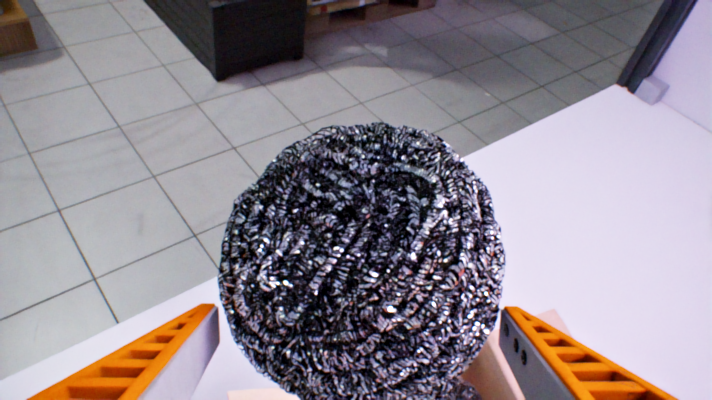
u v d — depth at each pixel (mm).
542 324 134
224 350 512
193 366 125
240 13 2008
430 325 125
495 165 775
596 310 617
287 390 132
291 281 133
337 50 2472
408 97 2292
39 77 2003
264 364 134
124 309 1395
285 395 398
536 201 734
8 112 1846
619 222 731
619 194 774
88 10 2385
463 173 136
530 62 2686
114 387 99
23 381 461
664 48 933
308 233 138
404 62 2491
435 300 119
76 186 1660
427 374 128
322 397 128
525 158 798
